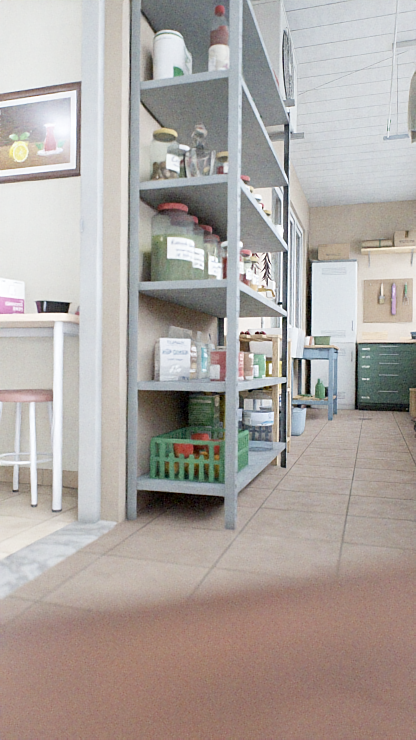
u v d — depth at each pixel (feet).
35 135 8.248
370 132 16.873
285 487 8.271
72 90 8.062
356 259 23.035
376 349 22.563
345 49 12.465
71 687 0.626
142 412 6.960
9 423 8.430
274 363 10.062
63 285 8.153
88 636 0.744
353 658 0.694
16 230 8.385
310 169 20.100
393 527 6.267
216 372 6.397
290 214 20.448
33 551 5.303
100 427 6.359
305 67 13.233
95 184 6.250
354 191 22.580
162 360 6.610
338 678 0.650
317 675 0.655
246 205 7.022
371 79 13.757
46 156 8.195
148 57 7.020
